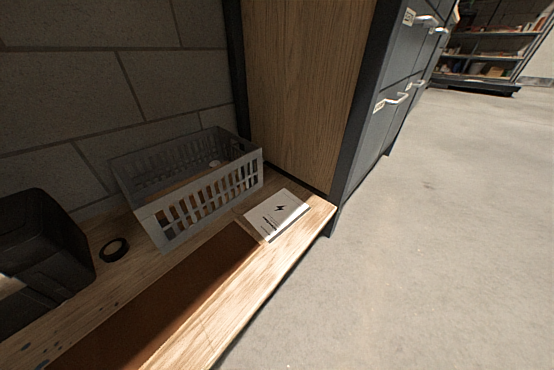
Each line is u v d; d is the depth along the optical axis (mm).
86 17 438
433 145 1456
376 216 837
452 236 756
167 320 347
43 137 461
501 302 563
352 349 469
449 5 751
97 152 551
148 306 365
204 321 364
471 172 1149
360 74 410
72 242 399
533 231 785
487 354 466
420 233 766
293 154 747
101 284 415
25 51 395
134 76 546
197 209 493
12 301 319
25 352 323
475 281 612
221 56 720
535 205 916
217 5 639
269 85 683
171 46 586
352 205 892
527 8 3651
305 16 488
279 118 718
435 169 1170
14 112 414
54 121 464
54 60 428
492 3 3905
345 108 514
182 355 324
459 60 4560
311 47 511
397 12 327
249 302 392
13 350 325
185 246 497
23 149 444
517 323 520
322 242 722
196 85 692
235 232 511
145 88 578
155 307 364
